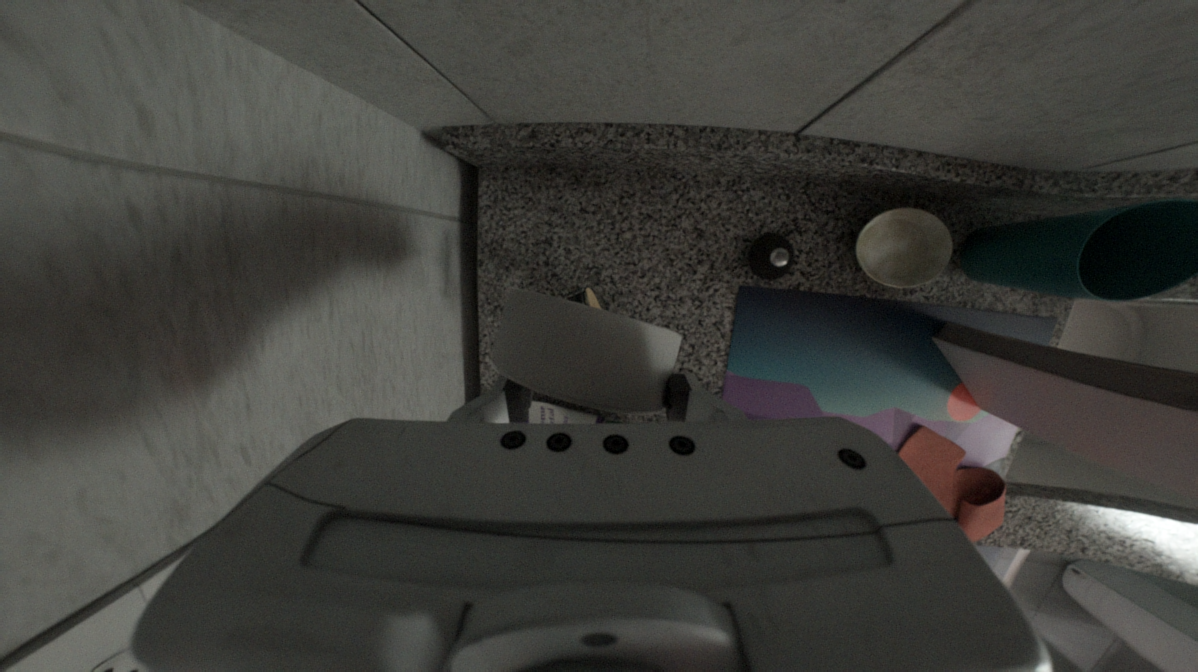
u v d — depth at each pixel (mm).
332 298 204
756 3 108
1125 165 186
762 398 342
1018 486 339
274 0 106
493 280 358
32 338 85
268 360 163
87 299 93
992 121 153
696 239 320
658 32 134
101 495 98
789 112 196
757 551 67
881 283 301
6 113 80
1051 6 88
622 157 275
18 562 87
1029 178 203
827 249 303
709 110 209
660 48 146
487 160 304
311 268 186
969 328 270
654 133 242
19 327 83
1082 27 94
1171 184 192
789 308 319
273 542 61
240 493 146
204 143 120
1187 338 366
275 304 165
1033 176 203
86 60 89
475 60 163
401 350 280
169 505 116
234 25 118
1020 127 154
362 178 218
